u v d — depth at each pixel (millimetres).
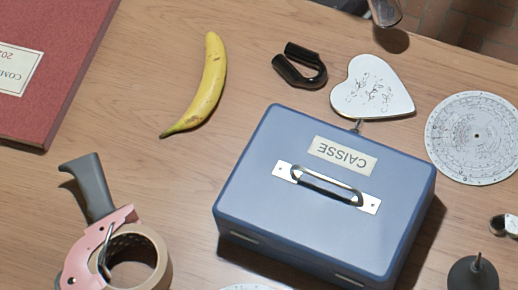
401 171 1451
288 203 1414
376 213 1418
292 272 1460
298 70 1616
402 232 1408
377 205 1421
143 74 1589
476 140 1580
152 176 1511
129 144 1532
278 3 1672
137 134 1541
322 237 1395
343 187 1399
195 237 1473
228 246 1470
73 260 1379
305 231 1397
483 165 1561
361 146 1464
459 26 2768
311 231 1397
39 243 1449
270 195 1417
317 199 1420
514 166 1565
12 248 1442
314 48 1637
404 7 2784
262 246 1432
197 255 1460
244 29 1643
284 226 1397
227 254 1465
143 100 1568
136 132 1542
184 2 1657
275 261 1466
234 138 1551
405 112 1585
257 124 1566
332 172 1441
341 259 1382
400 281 1468
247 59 1617
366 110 1585
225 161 1532
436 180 1547
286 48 1610
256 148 1449
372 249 1393
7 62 1549
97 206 1436
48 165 1505
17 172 1496
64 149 1519
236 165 1435
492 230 1506
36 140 1494
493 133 1589
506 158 1570
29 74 1543
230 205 1405
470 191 1543
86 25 1592
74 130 1535
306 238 1392
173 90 1581
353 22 1667
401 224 1413
